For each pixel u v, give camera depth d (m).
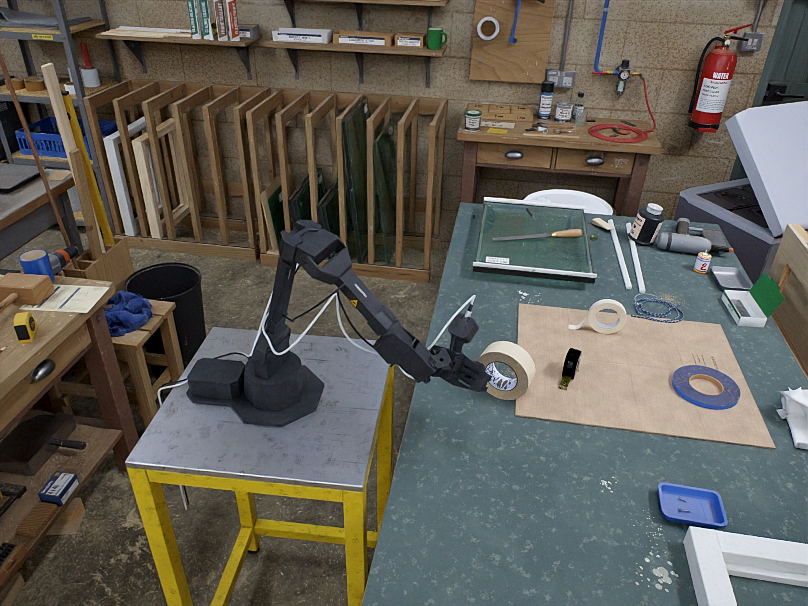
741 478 1.295
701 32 3.212
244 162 3.503
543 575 1.100
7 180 2.509
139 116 3.982
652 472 1.305
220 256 3.840
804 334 2.117
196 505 2.274
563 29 3.313
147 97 3.730
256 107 3.381
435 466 1.308
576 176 3.705
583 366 1.591
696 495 1.244
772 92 3.338
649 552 1.143
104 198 3.868
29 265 1.979
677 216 2.812
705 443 1.378
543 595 1.068
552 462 1.323
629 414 1.444
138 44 3.724
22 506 1.987
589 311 1.697
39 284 1.928
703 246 2.087
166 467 1.260
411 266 3.626
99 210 2.656
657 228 2.135
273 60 3.655
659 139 3.517
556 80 3.411
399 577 1.092
